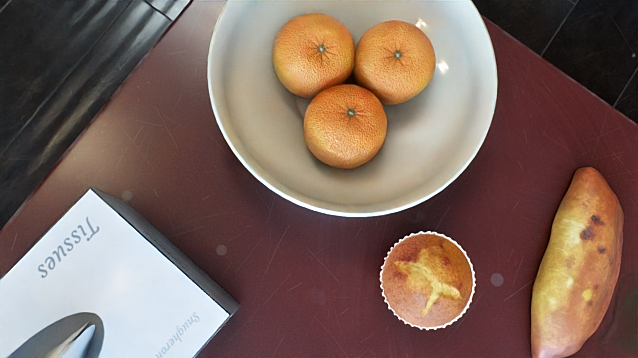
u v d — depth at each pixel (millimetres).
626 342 437
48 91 880
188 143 433
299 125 431
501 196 447
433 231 438
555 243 428
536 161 454
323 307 423
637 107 957
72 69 888
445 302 372
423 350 424
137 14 910
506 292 436
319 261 428
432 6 433
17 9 895
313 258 427
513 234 443
